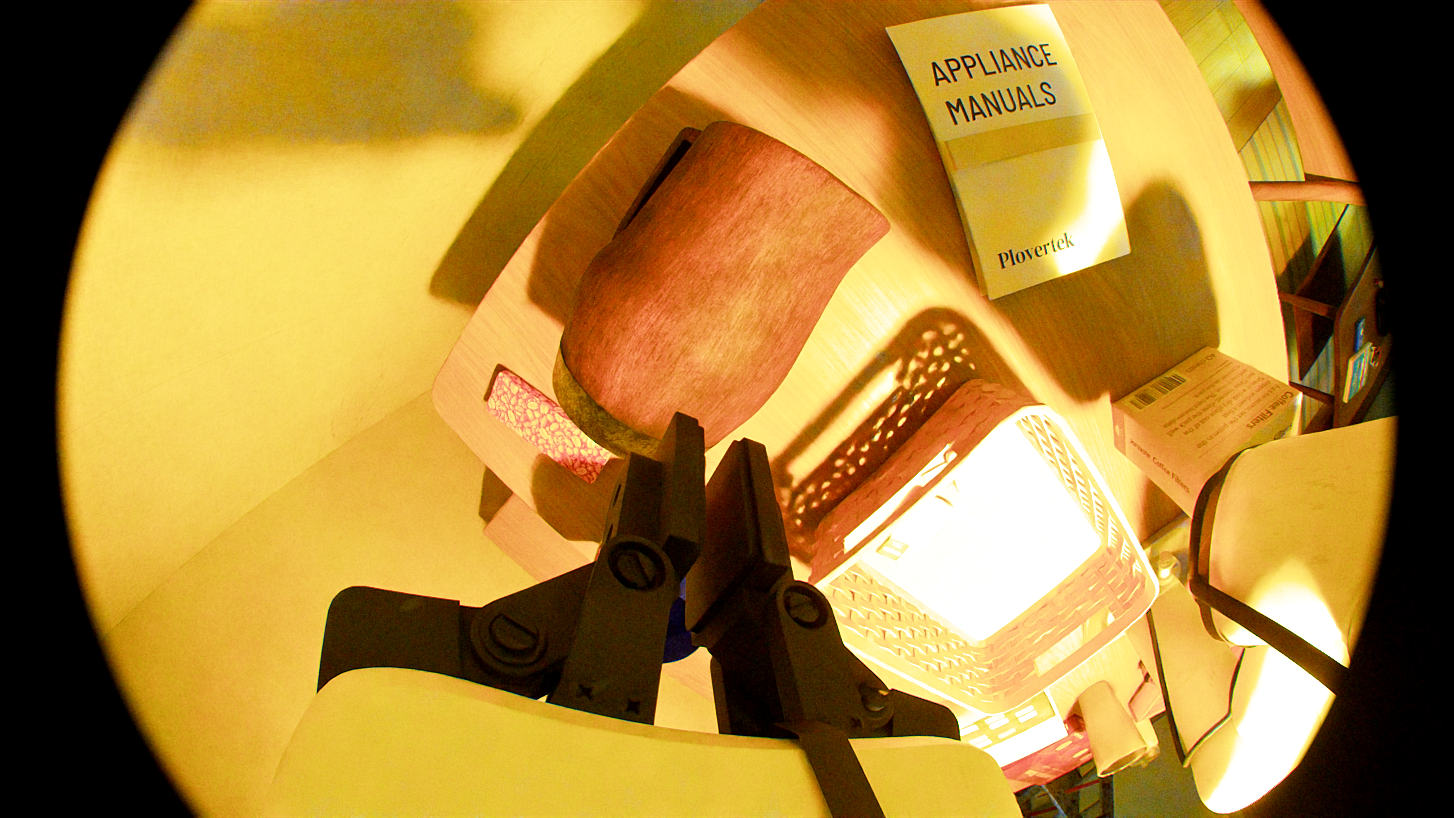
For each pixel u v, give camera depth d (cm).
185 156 11.1
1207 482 14.5
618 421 22.6
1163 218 23.6
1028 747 48.5
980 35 20.7
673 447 9.2
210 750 19.2
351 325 49.4
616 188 29.7
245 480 41.8
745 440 10.7
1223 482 10.5
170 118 8.1
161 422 20.3
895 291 30.3
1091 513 32.3
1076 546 36.5
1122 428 29.7
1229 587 8.3
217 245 19.0
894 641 34.3
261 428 40.6
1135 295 26.8
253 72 12.1
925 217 28.0
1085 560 37.1
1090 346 29.3
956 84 22.7
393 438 84.1
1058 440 25.2
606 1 36.9
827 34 23.5
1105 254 25.4
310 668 41.9
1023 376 31.3
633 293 20.0
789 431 35.5
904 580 39.9
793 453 36.2
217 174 14.9
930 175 26.7
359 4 15.4
